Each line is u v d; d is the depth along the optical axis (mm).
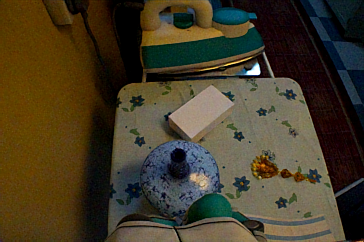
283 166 395
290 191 374
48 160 345
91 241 481
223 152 405
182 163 259
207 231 93
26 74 296
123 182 376
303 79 1633
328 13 2042
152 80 1598
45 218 318
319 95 1570
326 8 2080
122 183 376
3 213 234
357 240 200
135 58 1209
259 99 459
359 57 1776
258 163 397
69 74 435
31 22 305
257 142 415
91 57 560
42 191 319
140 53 455
